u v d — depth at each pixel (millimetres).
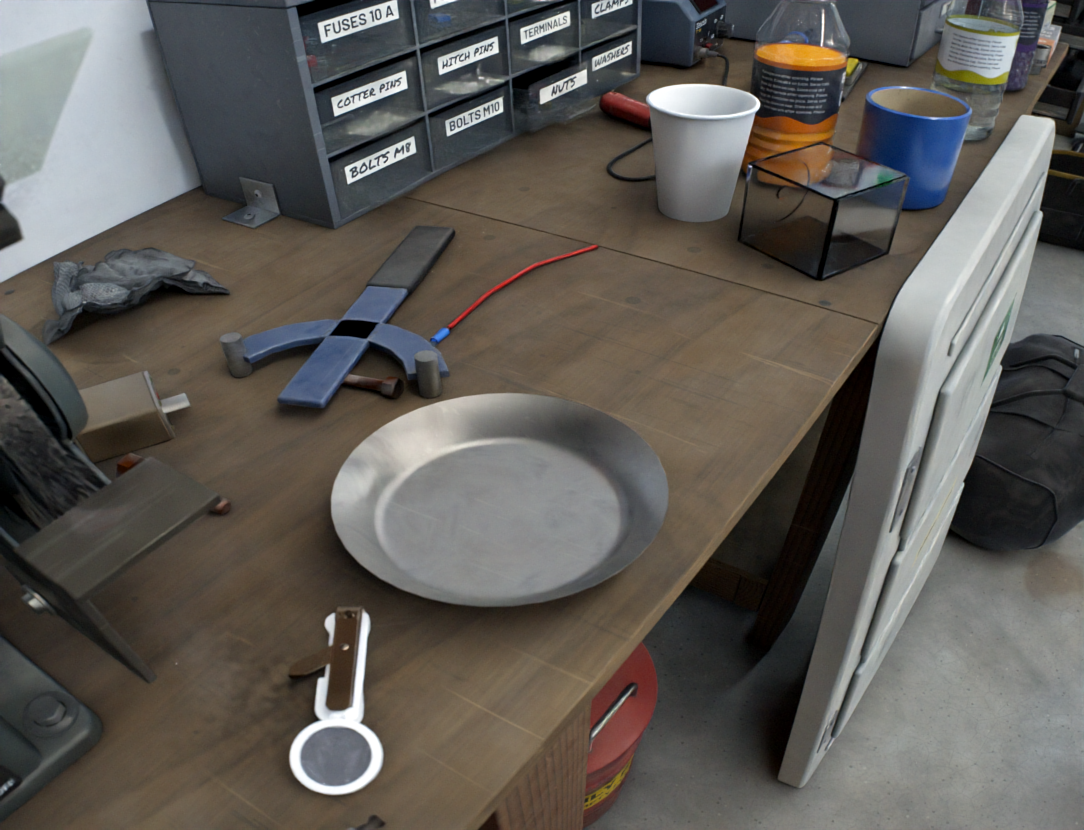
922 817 1085
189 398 521
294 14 548
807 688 912
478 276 615
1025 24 839
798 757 1039
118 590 404
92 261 668
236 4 562
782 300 576
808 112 649
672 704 1264
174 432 496
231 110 648
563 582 387
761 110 666
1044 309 2039
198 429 497
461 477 443
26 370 302
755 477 447
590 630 378
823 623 814
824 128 664
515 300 588
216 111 660
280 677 364
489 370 529
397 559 401
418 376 500
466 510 425
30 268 666
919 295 560
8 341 299
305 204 681
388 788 321
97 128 665
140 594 402
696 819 1115
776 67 629
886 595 833
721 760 1185
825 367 517
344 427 493
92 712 339
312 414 503
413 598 396
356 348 525
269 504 447
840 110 858
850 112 853
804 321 556
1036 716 1191
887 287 585
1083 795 1078
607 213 683
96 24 617
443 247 636
